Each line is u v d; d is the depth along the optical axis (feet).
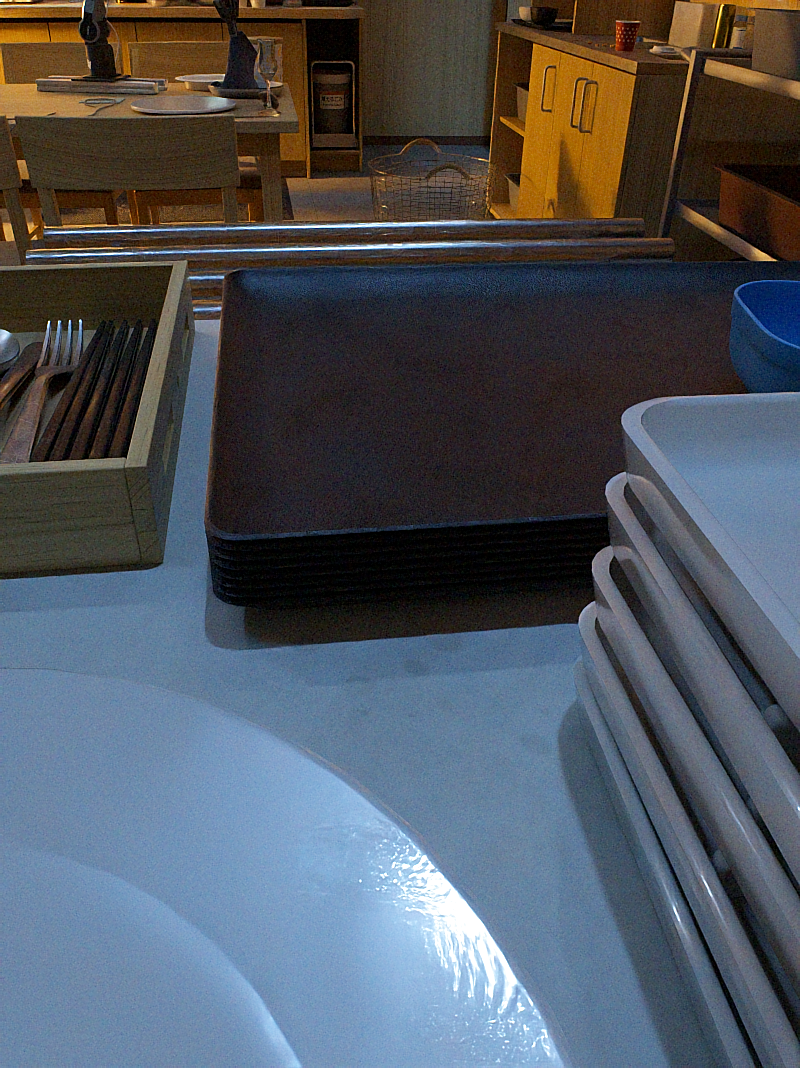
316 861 0.483
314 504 1.026
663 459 0.620
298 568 0.936
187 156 5.361
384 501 1.036
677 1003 0.645
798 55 5.692
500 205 12.793
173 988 0.452
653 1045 0.619
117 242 2.432
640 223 2.645
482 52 17.539
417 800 0.798
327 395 1.276
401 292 1.648
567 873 0.738
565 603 1.047
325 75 14.988
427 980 0.426
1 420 1.364
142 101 7.076
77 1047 0.432
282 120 6.693
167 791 0.525
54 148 5.259
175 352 1.373
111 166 5.334
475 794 0.806
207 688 0.911
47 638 0.969
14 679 0.576
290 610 1.022
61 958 0.469
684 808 0.629
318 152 15.613
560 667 0.953
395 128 18.159
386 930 0.448
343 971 0.440
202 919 0.474
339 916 0.460
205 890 0.484
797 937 0.471
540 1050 0.389
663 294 1.705
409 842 0.478
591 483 1.084
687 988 0.630
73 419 1.286
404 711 0.892
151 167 5.364
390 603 1.038
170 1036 0.435
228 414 1.154
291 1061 0.416
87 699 0.567
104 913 0.483
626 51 8.122
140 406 1.136
